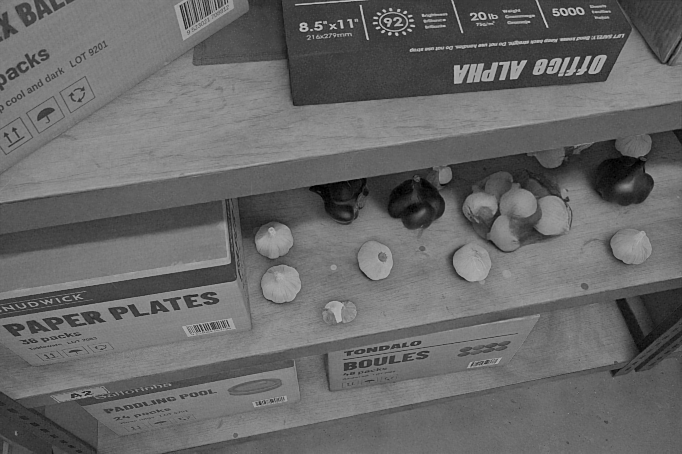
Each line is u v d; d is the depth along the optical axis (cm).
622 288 95.2
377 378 126.9
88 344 84.4
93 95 54.0
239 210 102.6
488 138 55.4
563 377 134.5
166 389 107.1
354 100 55.9
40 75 48.7
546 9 54.0
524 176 99.8
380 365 119.8
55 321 77.0
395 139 53.9
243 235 99.9
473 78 55.3
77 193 50.8
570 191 105.0
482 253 93.4
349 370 119.4
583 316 139.9
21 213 51.5
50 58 48.4
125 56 54.1
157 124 54.8
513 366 133.4
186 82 57.6
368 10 53.7
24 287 70.2
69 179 51.4
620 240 95.2
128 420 116.9
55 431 98.5
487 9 53.9
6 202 50.3
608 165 101.6
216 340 90.0
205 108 55.8
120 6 50.5
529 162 108.5
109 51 52.4
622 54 60.0
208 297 79.1
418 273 96.2
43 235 74.0
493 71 54.8
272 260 97.4
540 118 55.3
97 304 75.4
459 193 104.7
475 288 94.8
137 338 85.7
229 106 56.0
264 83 57.6
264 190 55.4
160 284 74.2
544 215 95.6
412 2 54.4
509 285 95.1
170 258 72.3
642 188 99.1
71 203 51.7
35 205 51.0
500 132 55.0
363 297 93.9
